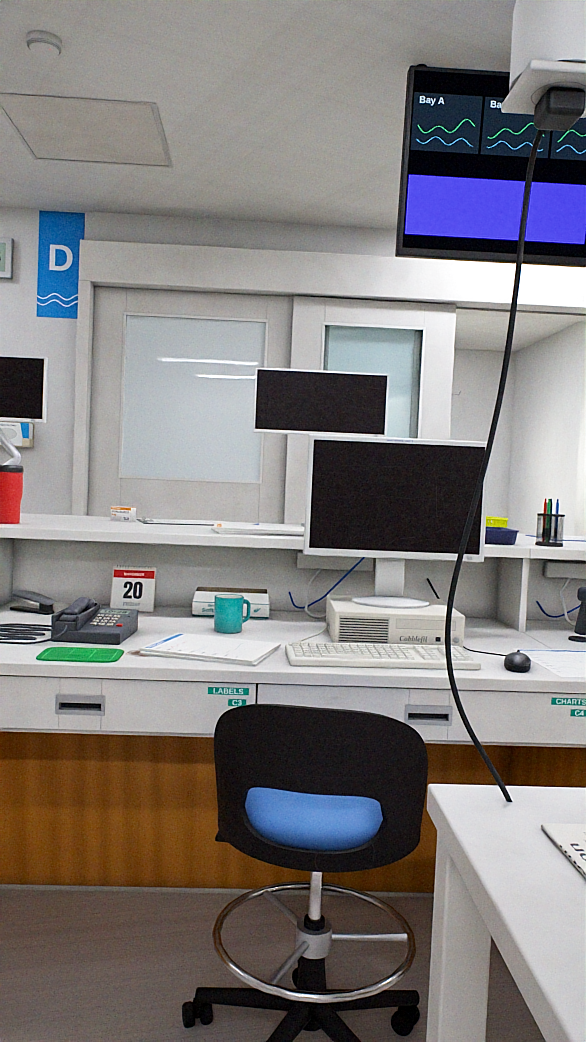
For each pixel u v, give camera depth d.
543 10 0.686
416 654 1.886
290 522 4.302
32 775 2.299
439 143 2.523
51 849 2.312
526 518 7.550
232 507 4.332
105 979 1.917
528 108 0.750
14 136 3.336
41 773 2.300
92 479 4.292
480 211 2.563
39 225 4.248
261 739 1.455
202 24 2.448
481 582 2.572
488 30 2.414
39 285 4.263
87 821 2.313
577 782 1.878
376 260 4.190
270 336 4.295
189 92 2.886
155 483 4.308
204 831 2.329
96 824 2.314
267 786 1.463
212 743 2.317
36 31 2.519
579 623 2.229
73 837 2.313
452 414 8.066
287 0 2.306
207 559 2.530
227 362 4.306
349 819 1.499
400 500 2.144
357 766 1.433
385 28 2.427
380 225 4.283
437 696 1.767
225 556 2.532
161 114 3.073
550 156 2.542
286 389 2.831
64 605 2.462
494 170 2.543
